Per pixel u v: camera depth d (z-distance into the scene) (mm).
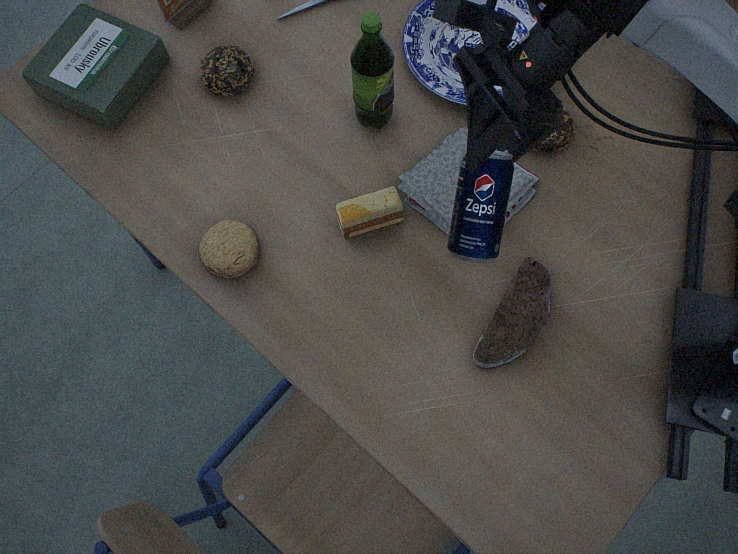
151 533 929
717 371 948
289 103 1166
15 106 1177
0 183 1999
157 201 1105
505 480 938
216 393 1762
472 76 744
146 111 1167
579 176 1103
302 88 1177
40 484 1691
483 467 945
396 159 1122
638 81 1165
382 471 1237
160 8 1177
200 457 1705
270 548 1626
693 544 1607
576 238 1064
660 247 1055
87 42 1151
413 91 1169
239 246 1038
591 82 1167
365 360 1003
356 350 1008
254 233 1080
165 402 1757
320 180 1111
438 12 735
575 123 1138
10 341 1825
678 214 1075
